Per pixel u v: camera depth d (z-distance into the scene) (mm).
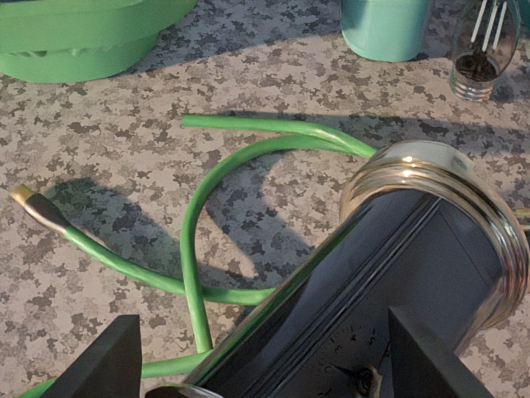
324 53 454
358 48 445
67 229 359
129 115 417
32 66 412
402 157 201
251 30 464
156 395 154
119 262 351
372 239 183
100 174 391
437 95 438
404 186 198
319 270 178
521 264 195
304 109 425
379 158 208
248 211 382
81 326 339
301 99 430
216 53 450
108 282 353
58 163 395
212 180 384
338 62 450
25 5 350
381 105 430
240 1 481
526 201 394
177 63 443
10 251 360
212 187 383
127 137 407
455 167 194
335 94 434
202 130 412
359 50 447
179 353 334
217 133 412
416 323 146
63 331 337
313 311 166
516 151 415
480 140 418
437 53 460
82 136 406
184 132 411
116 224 373
